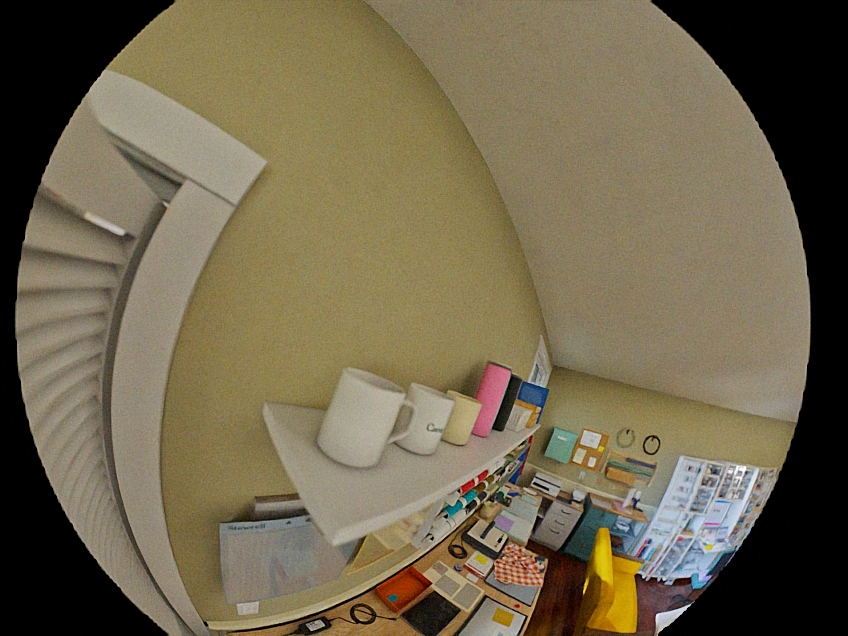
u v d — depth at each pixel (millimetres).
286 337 273
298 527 261
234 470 224
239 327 224
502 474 1473
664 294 630
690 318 611
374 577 562
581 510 1723
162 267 137
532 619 641
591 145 352
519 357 1181
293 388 289
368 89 262
